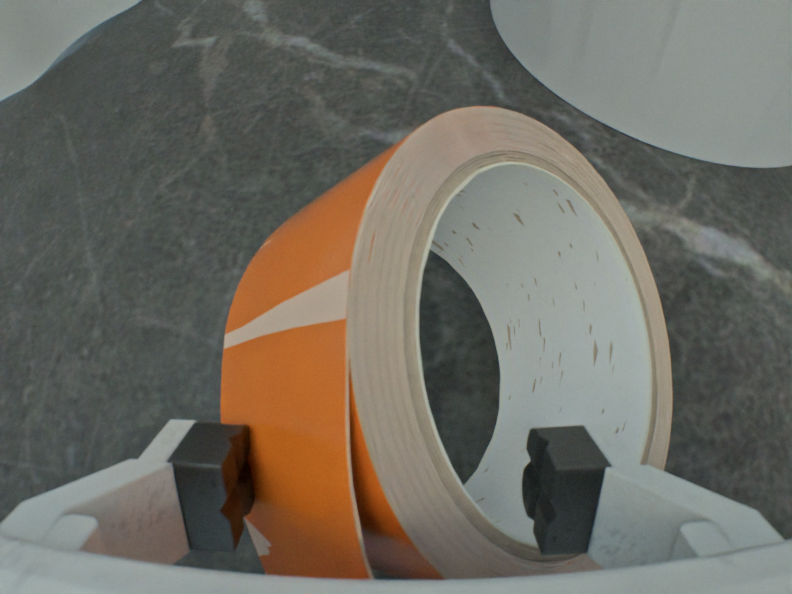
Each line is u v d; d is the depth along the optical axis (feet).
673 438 0.626
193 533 0.261
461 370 0.696
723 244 0.740
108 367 0.745
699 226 0.757
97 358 0.754
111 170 0.927
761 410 0.625
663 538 0.219
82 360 0.755
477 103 0.904
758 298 0.695
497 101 0.903
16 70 1.061
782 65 0.585
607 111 0.831
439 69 0.952
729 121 0.712
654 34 0.648
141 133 0.962
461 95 0.916
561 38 0.787
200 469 0.250
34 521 0.183
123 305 0.791
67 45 1.156
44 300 0.812
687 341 0.680
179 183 0.890
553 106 0.887
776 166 0.790
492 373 0.690
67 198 0.910
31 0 1.002
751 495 0.578
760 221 0.751
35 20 1.037
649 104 0.761
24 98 1.088
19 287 0.831
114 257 0.834
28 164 0.973
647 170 0.811
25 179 0.954
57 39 1.121
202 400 0.710
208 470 0.250
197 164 0.905
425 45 0.988
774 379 0.640
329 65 0.986
